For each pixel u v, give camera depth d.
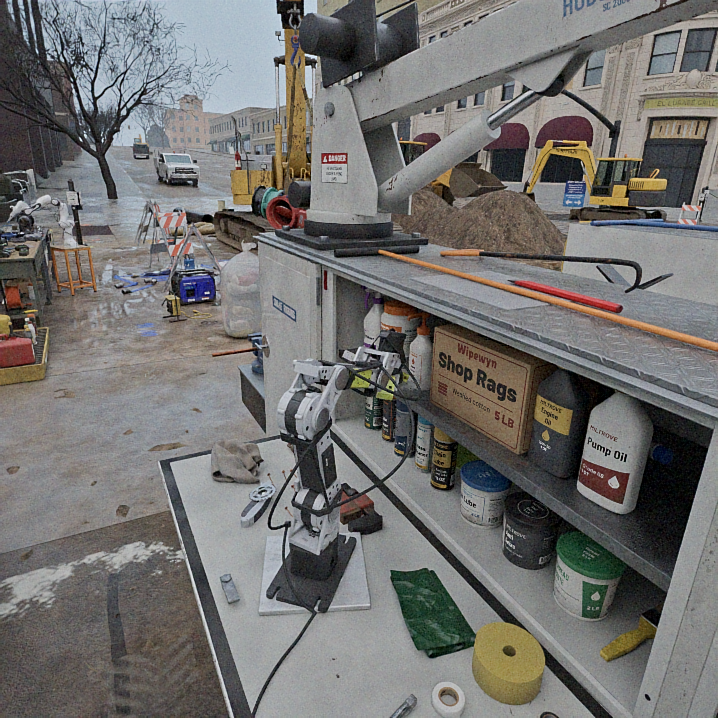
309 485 1.013
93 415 4.045
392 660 0.892
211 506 1.289
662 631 0.727
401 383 1.307
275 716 0.796
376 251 1.610
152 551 2.625
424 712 0.807
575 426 0.948
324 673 0.866
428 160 1.551
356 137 1.700
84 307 7.138
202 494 1.336
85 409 4.142
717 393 0.626
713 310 1.027
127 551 2.619
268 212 8.994
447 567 1.107
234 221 13.163
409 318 1.315
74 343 5.679
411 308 1.412
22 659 2.035
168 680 1.965
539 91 1.254
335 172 1.816
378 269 1.383
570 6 1.139
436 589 1.024
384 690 0.840
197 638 2.144
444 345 1.220
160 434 3.780
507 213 12.756
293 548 1.026
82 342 5.717
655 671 0.746
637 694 0.840
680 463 1.051
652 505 0.913
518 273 1.371
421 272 1.354
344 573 1.067
